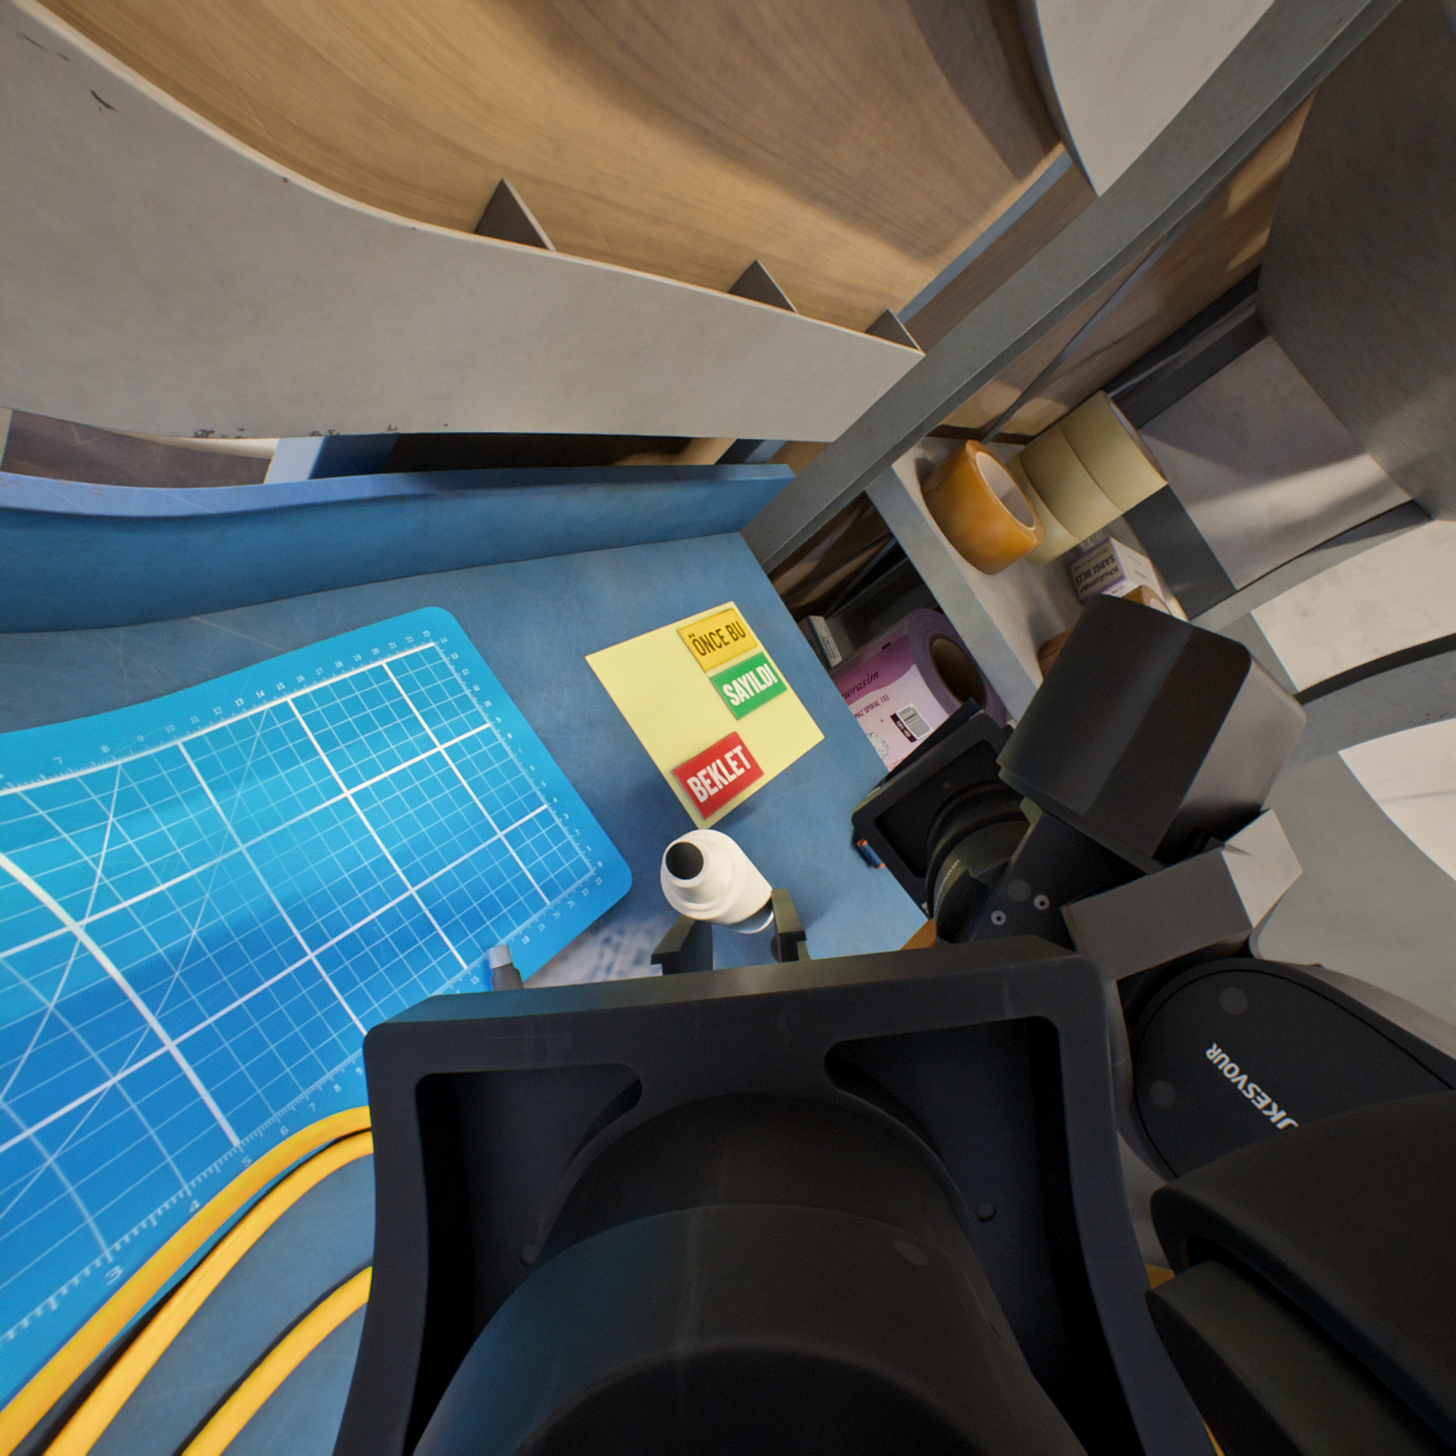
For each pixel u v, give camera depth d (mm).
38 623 261
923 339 650
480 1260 104
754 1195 66
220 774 278
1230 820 196
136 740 263
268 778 291
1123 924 168
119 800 252
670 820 424
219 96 167
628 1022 95
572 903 357
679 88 210
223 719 288
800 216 296
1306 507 1095
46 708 256
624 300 236
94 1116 221
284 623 328
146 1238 219
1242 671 171
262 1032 248
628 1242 56
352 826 306
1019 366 863
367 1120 250
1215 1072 158
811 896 470
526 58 183
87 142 137
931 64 258
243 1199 224
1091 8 239
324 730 317
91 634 274
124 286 151
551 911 348
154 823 255
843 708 597
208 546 267
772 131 243
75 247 146
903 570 1526
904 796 308
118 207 143
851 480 590
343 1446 90
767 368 331
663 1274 50
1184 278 882
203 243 149
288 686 314
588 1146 93
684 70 206
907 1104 106
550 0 178
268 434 197
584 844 377
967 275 575
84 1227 216
